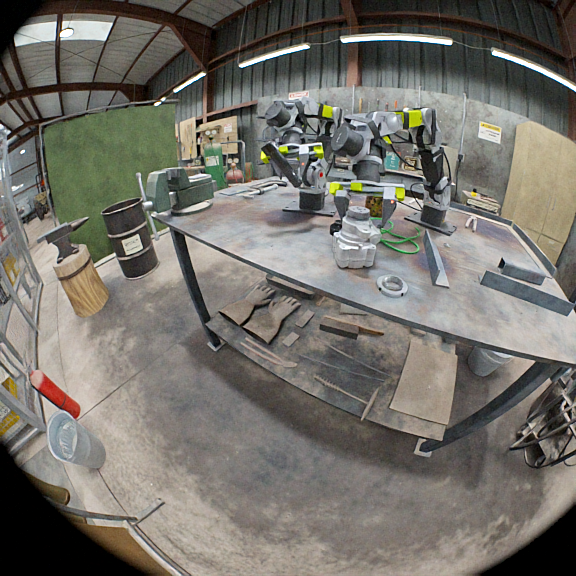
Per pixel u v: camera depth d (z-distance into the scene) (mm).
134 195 1813
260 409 828
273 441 681
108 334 1004
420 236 579
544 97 1036
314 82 2650
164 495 284
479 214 834
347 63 2277
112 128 1282
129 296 1406
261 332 964
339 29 1863
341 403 690
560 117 996
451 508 249
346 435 719
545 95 1004
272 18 2266
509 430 497
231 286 1688
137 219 1514
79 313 1020
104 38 1393
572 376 284
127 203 1642
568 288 1061
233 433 688
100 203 1449
